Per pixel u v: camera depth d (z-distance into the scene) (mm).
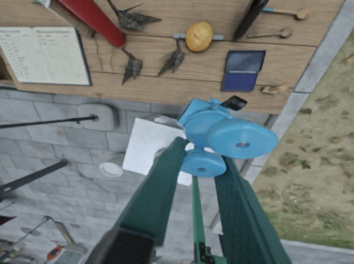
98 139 1378
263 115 1066
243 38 299
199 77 349
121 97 400
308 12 263
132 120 1220
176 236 2281
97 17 232
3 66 771
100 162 1550
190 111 105
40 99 1212
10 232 3059
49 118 1309
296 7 265
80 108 1089
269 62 316
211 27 272
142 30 311
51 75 384
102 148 1436
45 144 1497
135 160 773
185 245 2421
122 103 1146
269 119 1049
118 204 1966
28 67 375
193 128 84
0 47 364
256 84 343
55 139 1442
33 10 314
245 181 68
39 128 1388
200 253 288
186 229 2123
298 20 274
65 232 2667
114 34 285
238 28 262
